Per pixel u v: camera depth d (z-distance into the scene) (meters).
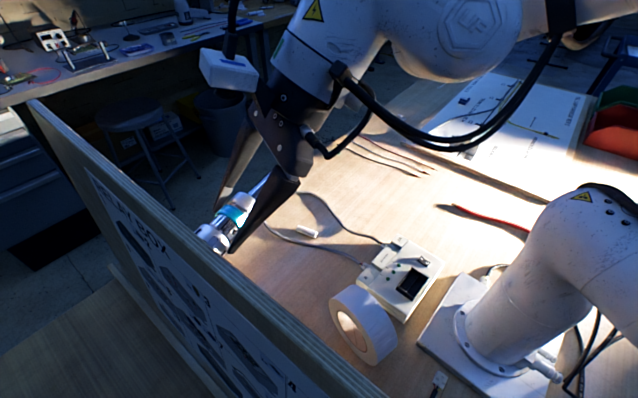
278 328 0.175
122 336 0.515
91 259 1.685
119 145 1.989
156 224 0.243
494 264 0.624
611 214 0.280
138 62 1.471
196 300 0.282
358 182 0.809
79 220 1.685
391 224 0.702
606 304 0.274
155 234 0.261
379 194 0.775
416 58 0.216
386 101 3.086
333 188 0.791
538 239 0.328
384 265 0.579
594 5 0.237
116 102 1.746
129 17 1.976
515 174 0.818
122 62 1.422
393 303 0.523
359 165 0.862
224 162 2.333
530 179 0.803
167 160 2.347
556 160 0.864
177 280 0.294
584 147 0.934
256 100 0.248
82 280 1.590
